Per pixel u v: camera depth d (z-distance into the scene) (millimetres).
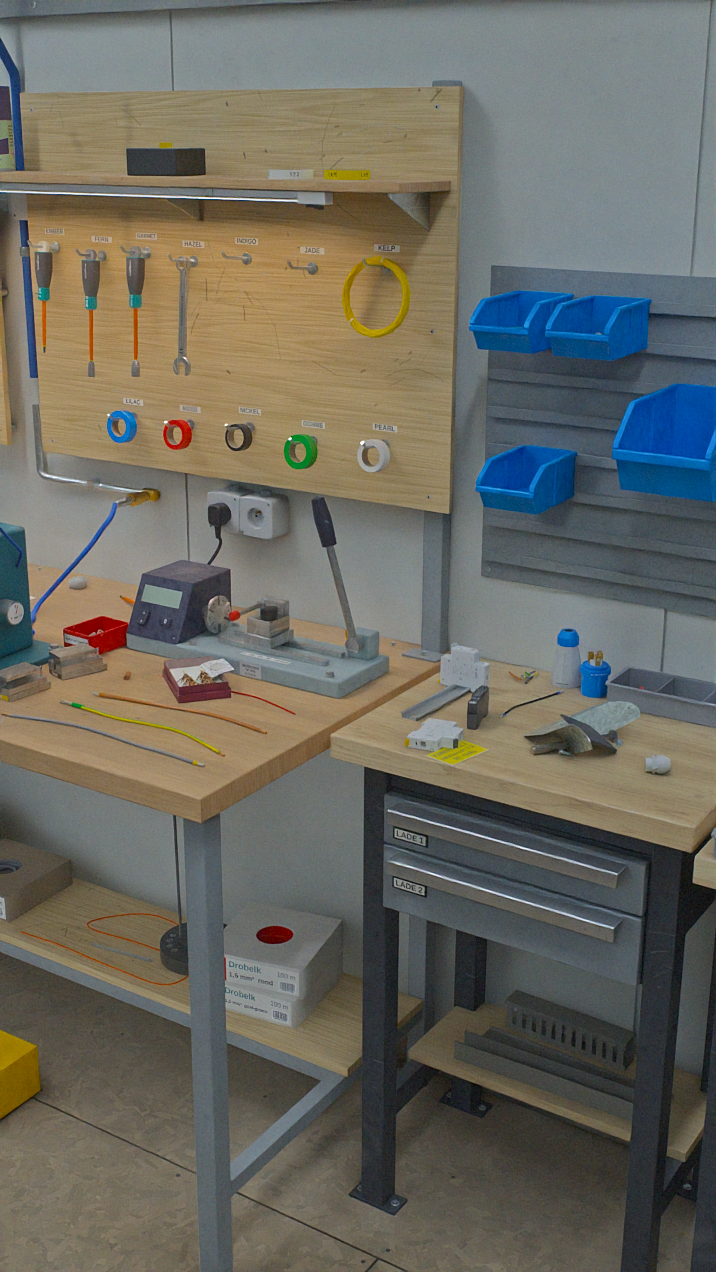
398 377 2508
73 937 3052
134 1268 2449
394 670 2562
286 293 2585
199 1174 2336
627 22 2190
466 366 2492
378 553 2695
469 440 2528
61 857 3255
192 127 2598
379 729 2308
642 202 2251
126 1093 2895
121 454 2899
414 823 2253
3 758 2274
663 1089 2193
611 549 2431
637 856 2117
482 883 2232
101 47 2725
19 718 2345
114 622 2700
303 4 2474
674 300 2259
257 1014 2770
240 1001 2779
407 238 2427
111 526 3041
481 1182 2654
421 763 2207
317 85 2502
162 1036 3078
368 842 2371
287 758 2236
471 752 2220
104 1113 2836
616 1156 2723
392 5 2387
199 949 2194
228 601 2698
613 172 2263
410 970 2841
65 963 2979
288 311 2593
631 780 2129
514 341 2254
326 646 2589
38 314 2918
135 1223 2550
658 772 2142
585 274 2326
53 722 2324
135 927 3091
